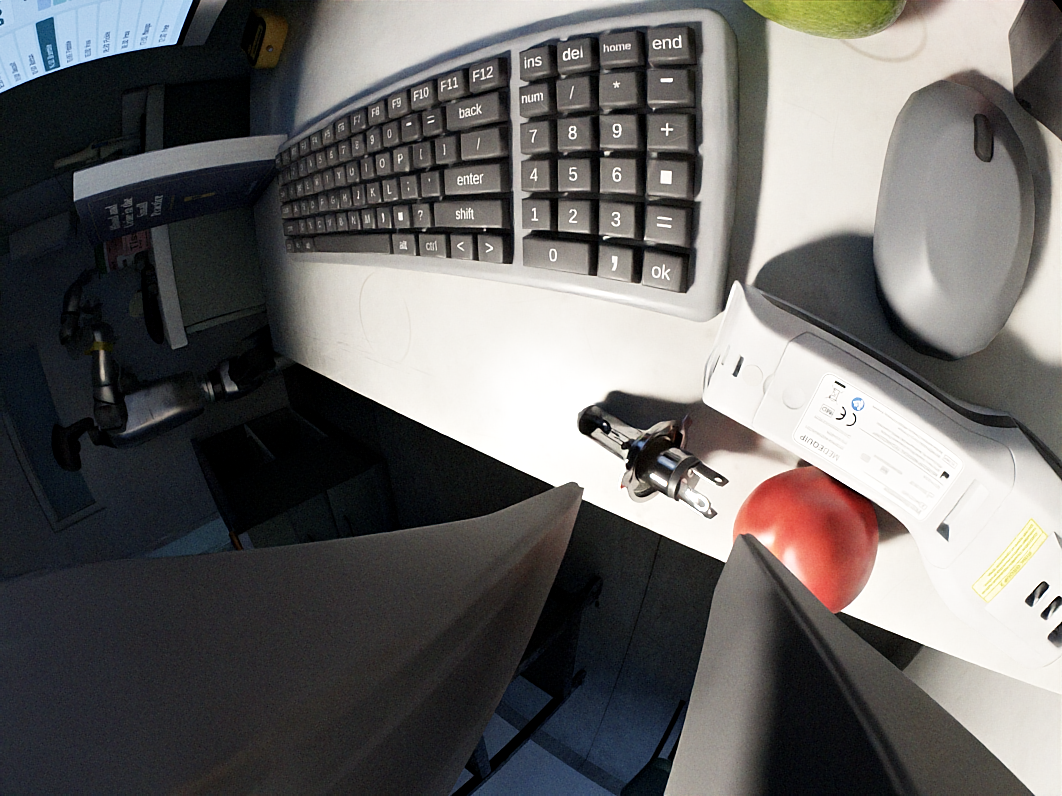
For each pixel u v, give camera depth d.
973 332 0.075
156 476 2.108
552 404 0.251
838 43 0.078
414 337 0.320
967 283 0.069
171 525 2.250
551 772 2.001
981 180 0.051
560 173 0.166
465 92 0.176
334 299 0.391
